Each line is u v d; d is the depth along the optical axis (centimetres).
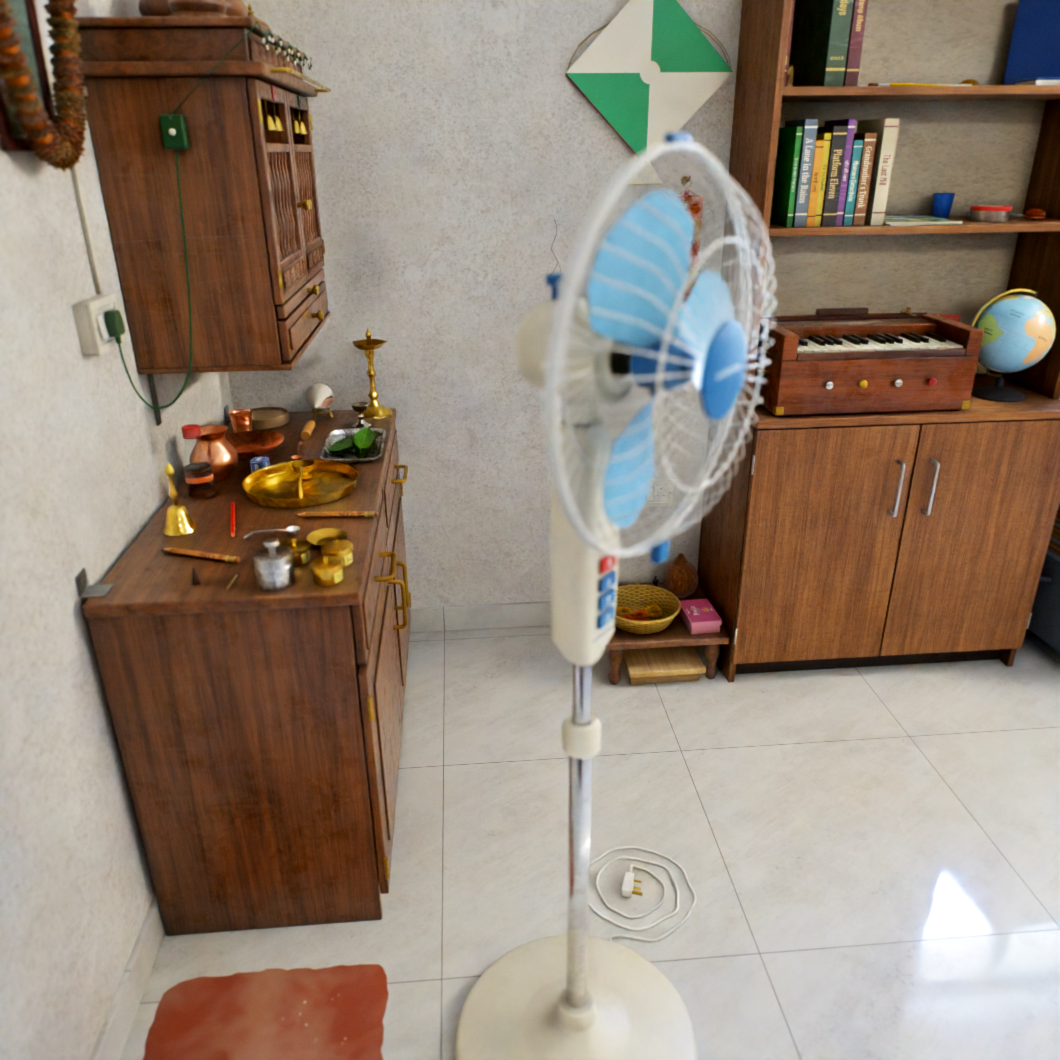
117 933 148.1
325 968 159.8
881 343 213.7
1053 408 218.0
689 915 169.5
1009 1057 142.9
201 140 152.7
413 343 235.6
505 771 210.1
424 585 265.9
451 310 232.9
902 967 158.8
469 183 220.4
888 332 221.0
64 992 128.5
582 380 93.4
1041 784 203.8
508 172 220.1
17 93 116.3
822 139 200.1
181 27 146.5
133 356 166.8
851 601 234.1
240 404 238.4
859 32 189.6
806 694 238.3
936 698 236.0
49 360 132.4
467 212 223.2
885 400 212.8
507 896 174.9
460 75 210.3
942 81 219.3
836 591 232.4
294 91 188.1
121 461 158.7
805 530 224.1
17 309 123.4
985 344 219.5
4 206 121.0
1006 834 189.2
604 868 180.9
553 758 214.4
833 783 204.9
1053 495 226.0
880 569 230.8
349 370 237.2
